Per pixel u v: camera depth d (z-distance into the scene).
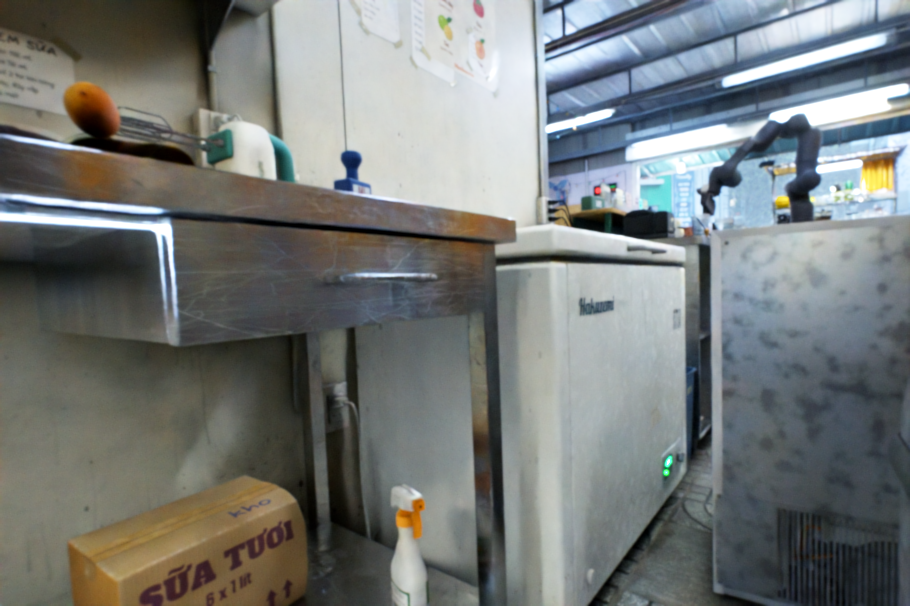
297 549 0.853
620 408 1.145
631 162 6.719
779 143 6.611
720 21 4.086
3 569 0.771
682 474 1.631
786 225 0.976
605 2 3.744
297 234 0.480
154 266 0.413
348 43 1.304
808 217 2.527
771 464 1.020
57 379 0.821
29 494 0.794
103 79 0.870
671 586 1.148
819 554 0.998
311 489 1.134
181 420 0.977
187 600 0.697
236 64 1.061
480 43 1.784
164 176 0.377
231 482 0.938
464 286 0.696
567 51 4.467
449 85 1.646
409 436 1.138
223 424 1.044
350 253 0.533
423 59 1.540
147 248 0.420
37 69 0.797
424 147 1.548
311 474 1.129
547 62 4.619
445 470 1.073
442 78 1.615
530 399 0.920
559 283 0.886
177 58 0.966
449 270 0.669
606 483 1.079
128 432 0.903
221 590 0.738
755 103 5.839
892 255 0.893
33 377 0.797
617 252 1.111
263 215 0.443
